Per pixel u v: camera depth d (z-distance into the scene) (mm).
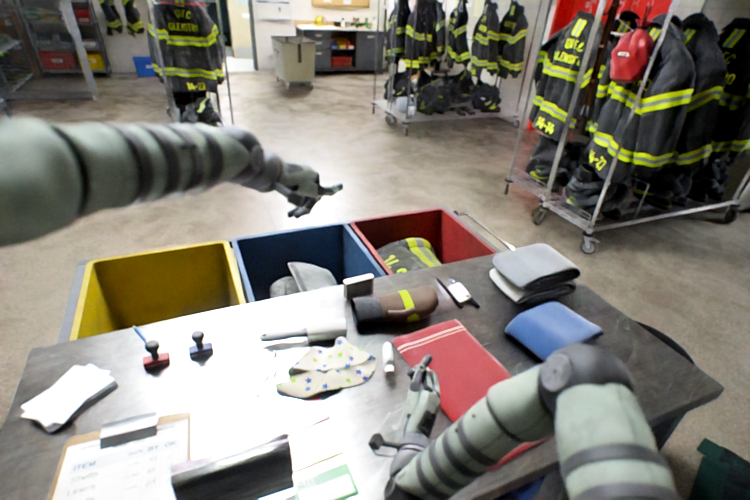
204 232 3343
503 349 1150
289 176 680
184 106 5325
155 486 792
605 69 3066
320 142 5333
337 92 7788
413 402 826
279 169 644
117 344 1090
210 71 4440
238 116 6132
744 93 3067
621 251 3445
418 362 1081
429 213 2070
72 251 3027
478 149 5441
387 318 1180
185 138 449
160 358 1030
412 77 8563
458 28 6030
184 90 4398
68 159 322
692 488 1792
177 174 430
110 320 1627
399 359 1100
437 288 1366
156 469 819
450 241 2054
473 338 1164
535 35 5909
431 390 841
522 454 891
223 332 1147
